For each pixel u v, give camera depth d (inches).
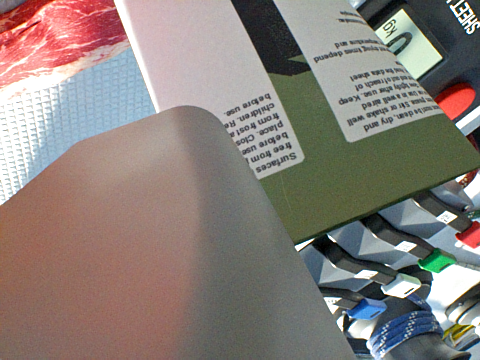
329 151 5.12
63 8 10.20
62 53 10.88
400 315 35.49
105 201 2.05
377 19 14.18
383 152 5.21
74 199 2.23
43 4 10.03
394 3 14.05
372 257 25.17
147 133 2.71
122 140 2.78
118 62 12.16
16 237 2.09
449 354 34.12
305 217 4.90
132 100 13.13
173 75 5.31
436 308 46.37
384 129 5.25
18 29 10.16
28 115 12.23
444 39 16.04
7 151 12.73
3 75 10.69
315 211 4.93
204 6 5.42
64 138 13.14
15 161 13.05
